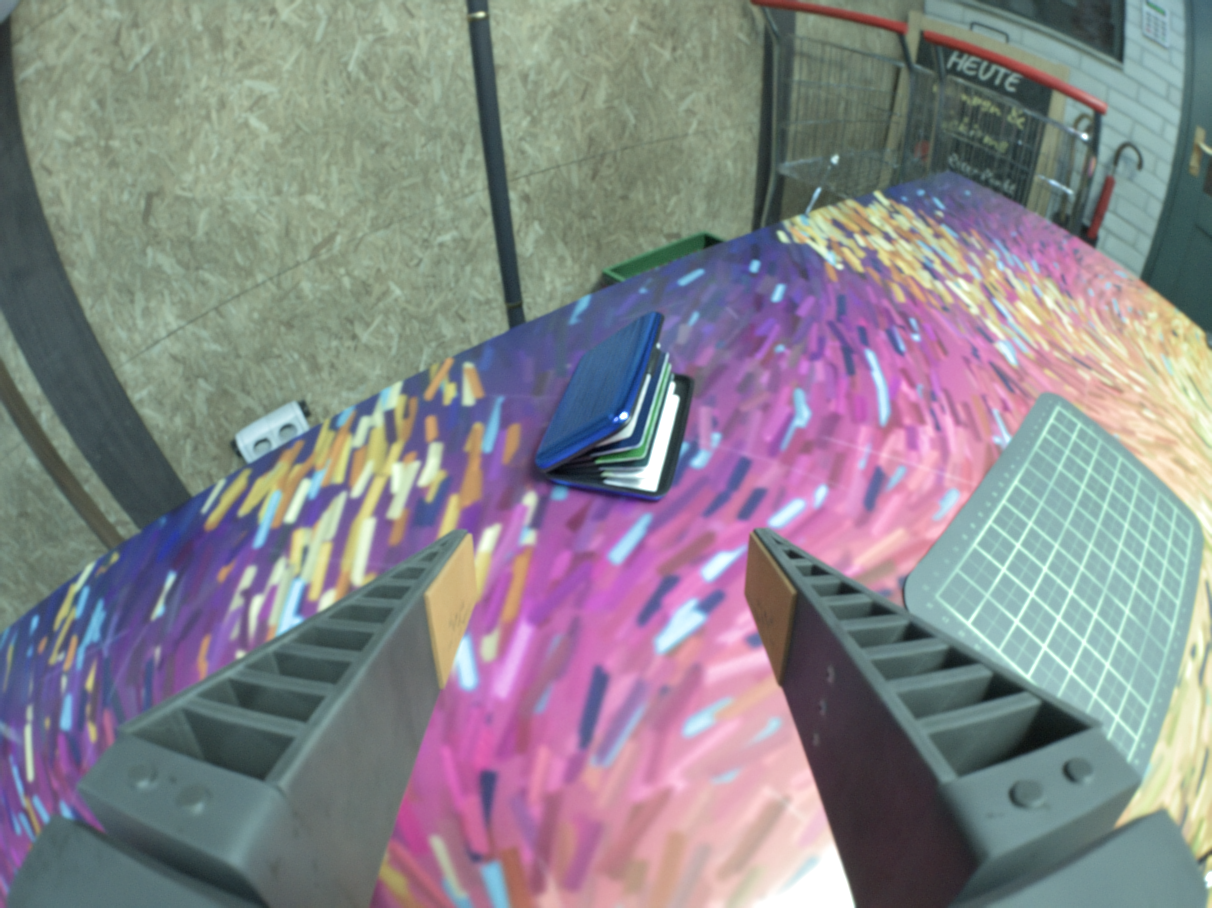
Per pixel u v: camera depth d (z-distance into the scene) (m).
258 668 0.071
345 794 0.060
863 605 0.092
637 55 0.991
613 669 0.265
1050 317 0.477
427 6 0.691
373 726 0.072
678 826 0.210
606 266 1.303
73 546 0.742
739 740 0.236
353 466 0.364
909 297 0.489
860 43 1.362
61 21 0.285
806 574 0.111
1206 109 0.664
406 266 0.980
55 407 0.616
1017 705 0.055
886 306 0.476
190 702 0.057
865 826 0.059
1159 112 0.877
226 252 0.734
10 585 0.637
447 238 1.002
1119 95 0.995
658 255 1.296
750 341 0.439
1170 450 0.336
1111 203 1.281
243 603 0.290
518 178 1.020
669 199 1.300
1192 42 0.525
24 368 0.543
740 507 0.329
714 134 1.258
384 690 0.078
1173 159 0.936
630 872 0.197
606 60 0.960
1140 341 0.458
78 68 0.369
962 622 0.261
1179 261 1.122
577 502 0.337
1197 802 0.132
